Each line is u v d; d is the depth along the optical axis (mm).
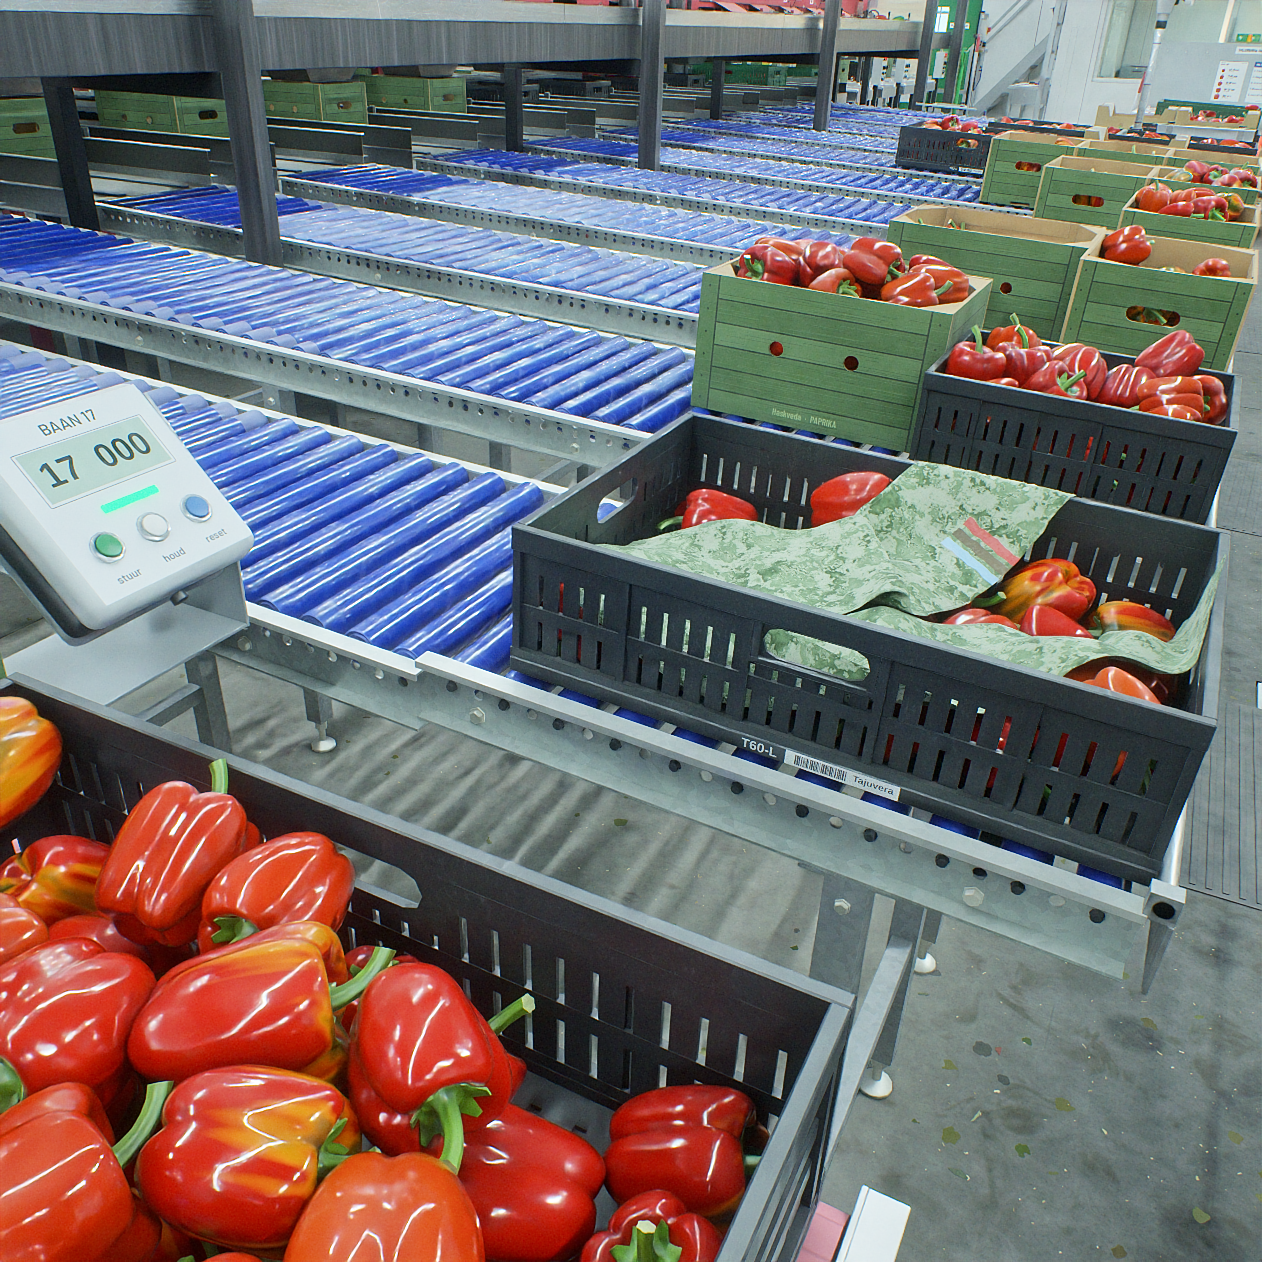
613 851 2192
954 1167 1605
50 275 2352
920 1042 1801
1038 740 866
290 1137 449
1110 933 883
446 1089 496
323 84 4498
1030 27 16907
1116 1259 1491
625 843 2214
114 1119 569
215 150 3799
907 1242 1504
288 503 1440
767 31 5494
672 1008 578
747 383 1794
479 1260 416
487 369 2002
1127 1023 1848
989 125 5377
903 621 1022
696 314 2431
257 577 1250
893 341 1657
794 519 1311
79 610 930
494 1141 539
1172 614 1155
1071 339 2112
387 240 2898
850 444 1756
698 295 2612
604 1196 594
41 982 497
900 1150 1627
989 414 1520
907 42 7691
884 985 1474
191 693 2052
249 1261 409
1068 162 3619
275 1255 449
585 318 2562
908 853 941
